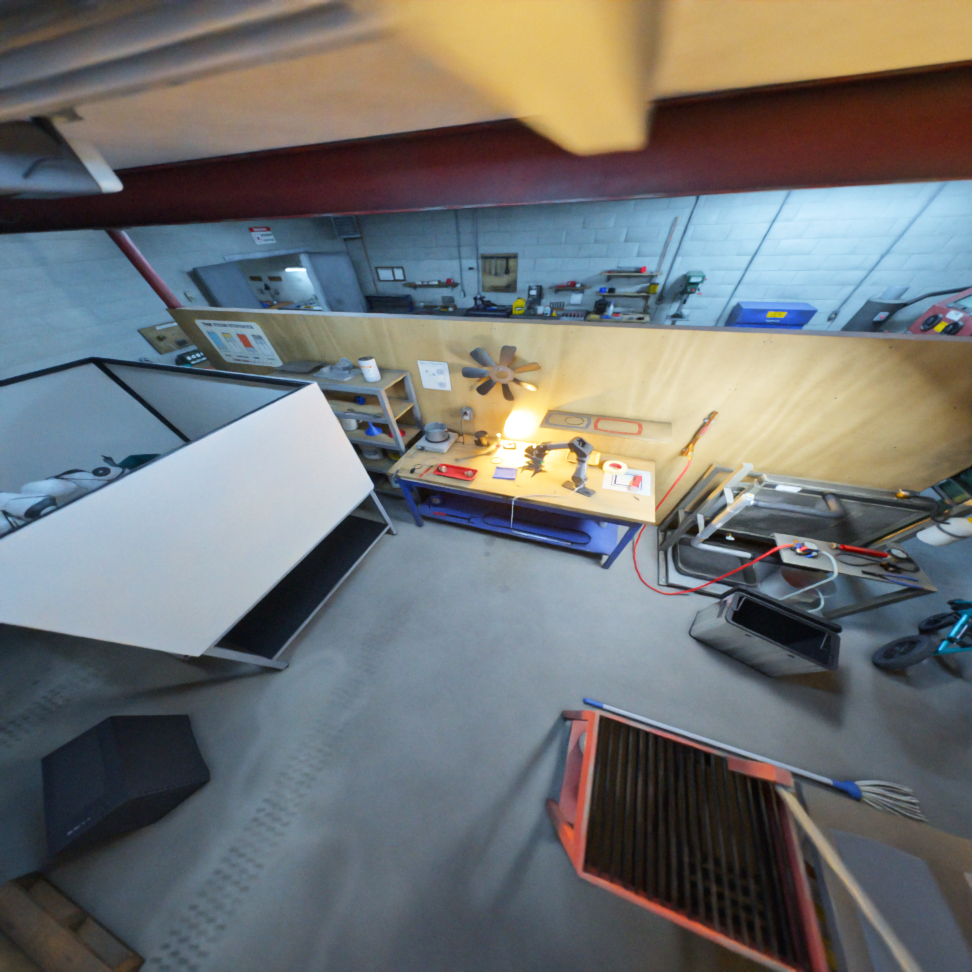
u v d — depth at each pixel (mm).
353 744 1641
